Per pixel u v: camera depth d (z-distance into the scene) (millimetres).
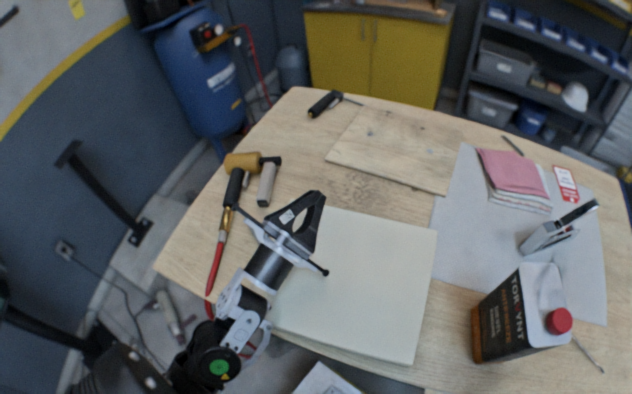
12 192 581
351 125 721
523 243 551
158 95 1380
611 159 1996
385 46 1638
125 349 162
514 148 702
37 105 594
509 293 336
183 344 1209
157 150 1550
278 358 1247
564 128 2095
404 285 464
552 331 265
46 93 621
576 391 385
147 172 1523
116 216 1352
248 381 1179
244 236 558
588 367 406
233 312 317
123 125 1207
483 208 597
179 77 1214
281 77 2167
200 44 1063
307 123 747
